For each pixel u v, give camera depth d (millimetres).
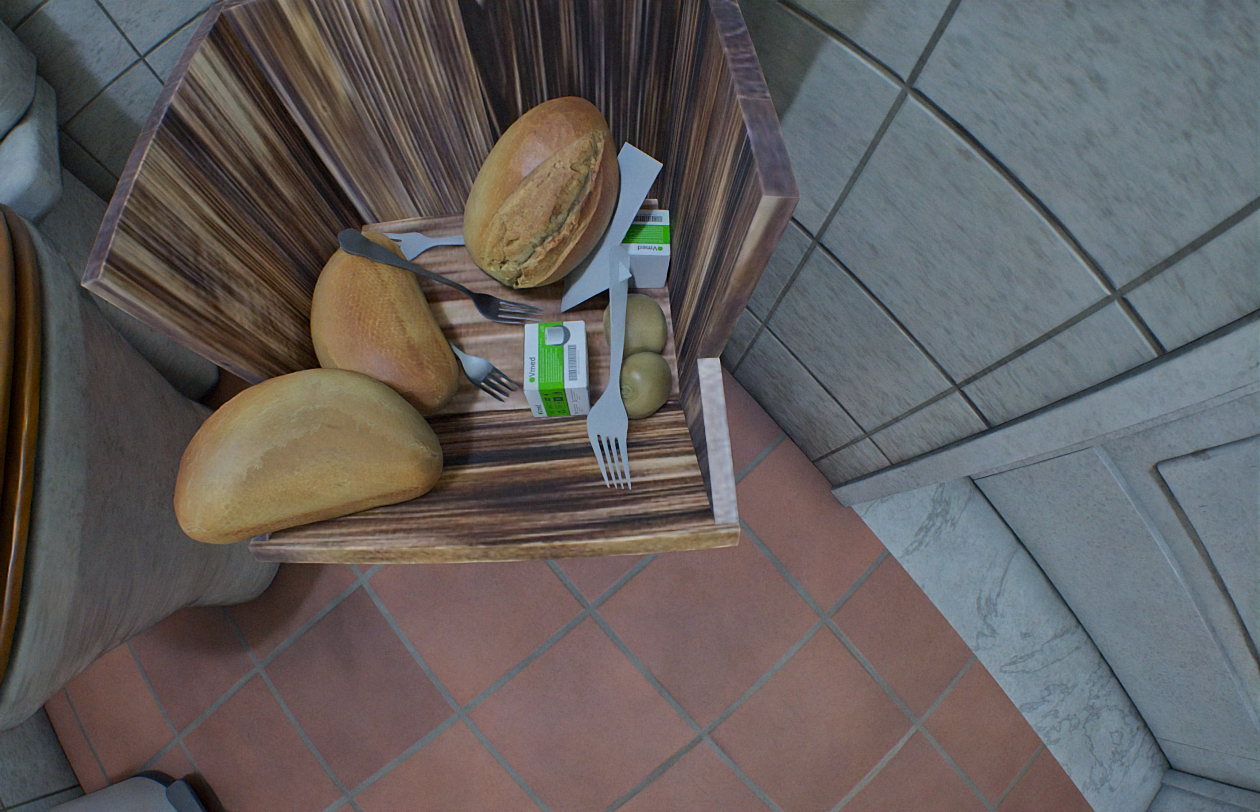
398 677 545
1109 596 481
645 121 349
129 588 290
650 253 367
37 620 185
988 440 326
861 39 218
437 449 283
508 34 267
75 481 226
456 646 558
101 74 418
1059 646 556
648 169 332
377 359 297
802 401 545
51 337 228
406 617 565
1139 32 112
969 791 506
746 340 560
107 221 163
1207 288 145
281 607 560
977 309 277
